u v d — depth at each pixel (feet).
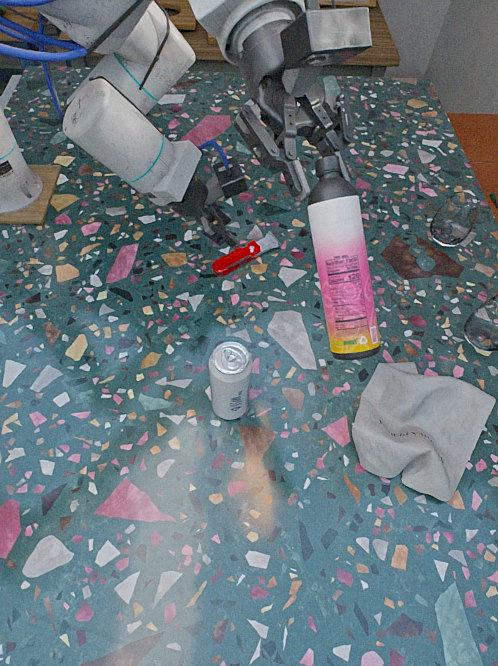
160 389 2.624
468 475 2.411
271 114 1.490
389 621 2.027
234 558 2.145
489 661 1.959
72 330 2.828
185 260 3.191
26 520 2.204
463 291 3.129
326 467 2.406
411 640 1.990
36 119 4.073
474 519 2.286
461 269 3.244
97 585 2.062
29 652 1.915
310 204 1.494
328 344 2.842
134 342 2.796
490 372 2.773
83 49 1.637
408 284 3.146
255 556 2.153
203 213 2.659
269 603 2.048
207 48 5.592
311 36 1.212
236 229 3.385
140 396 2.594
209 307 2.968
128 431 2.475
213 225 2.638
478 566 2.166
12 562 2.100
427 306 3.043
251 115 1.449
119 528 2.199
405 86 4.644
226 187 2.570
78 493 2.283
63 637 1.949
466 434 2.447
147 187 2.384
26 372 2.652
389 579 2.121
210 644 1.955
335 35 1.242
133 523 2.214
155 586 2.068
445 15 7.062
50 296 2.969
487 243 3.403
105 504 2.259
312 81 1.466
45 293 2.981
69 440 2.434
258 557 2.152
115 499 2.274
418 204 3.623
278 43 1.439
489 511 2.311
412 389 2.527
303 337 2.865
